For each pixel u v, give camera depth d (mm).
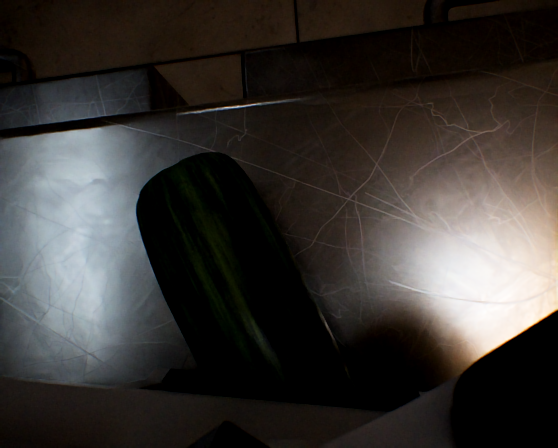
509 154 221
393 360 218
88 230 244
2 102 324
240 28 1008
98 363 235
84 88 317
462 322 216
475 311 215
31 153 253
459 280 218
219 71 1003
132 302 237
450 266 219
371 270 223
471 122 225
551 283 213
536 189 218
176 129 244
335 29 981
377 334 220
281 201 233
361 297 223
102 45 1045
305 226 230
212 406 144
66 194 248
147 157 244
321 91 238
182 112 245
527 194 218
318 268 227
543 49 281
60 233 246
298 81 299
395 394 195
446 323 216
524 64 227
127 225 242
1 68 385
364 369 219
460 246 219
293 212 231
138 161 245
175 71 1016
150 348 233
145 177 243
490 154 222
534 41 283
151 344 233
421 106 229
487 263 217
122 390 149
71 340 239
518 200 218
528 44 283
